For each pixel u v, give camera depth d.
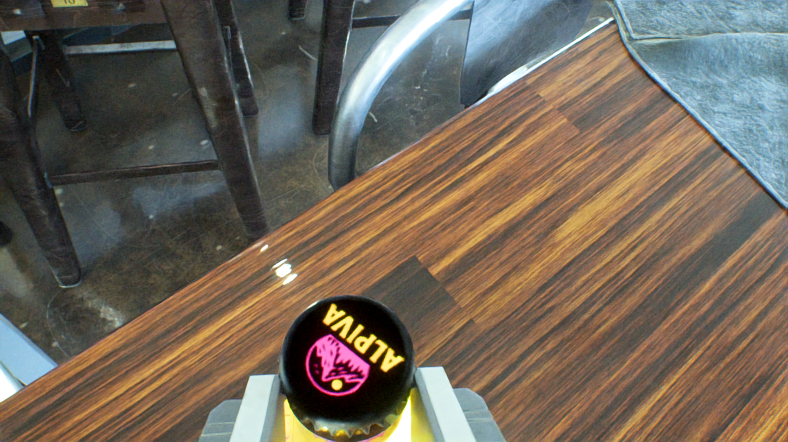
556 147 0.518
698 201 0.507
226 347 0.409
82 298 1.343
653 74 0.567
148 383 0.393
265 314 0.423
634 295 0.460
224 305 0.422
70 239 1.269
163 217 1.454
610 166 0.514
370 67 0.496
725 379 0.437
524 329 0.438
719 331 0.454
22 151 1.006
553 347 0.434
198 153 1.546
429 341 0.426
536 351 0.431
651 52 0.573
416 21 0.495
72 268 1.301
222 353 0.407
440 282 0.448
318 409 0.121
